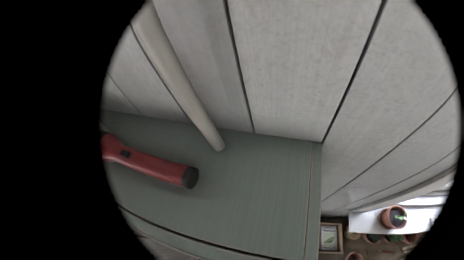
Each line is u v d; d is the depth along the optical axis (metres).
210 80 0.150
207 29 0.108
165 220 0.154
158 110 0.212
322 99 0.147
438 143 0.171
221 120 0.206
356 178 0.305
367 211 0.547
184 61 0.134
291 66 0.124
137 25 0.071
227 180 0.182
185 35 0.113
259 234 0.151
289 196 0.173
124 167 0.184
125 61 0.141
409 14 0.077
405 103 0.133
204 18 0.101
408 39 0.090
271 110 0.173
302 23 0.096
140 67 0.147
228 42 0.114
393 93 0.127
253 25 0.102
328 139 0.203
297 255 0.141
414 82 0.114
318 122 0.177
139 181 0.176
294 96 0.150
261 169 0.190
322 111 0.161
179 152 0.200
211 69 0.138
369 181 0.309
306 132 0.198
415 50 0.094
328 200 0.512
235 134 0.217
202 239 0.146
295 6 0.088
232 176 0.184
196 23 0.104
